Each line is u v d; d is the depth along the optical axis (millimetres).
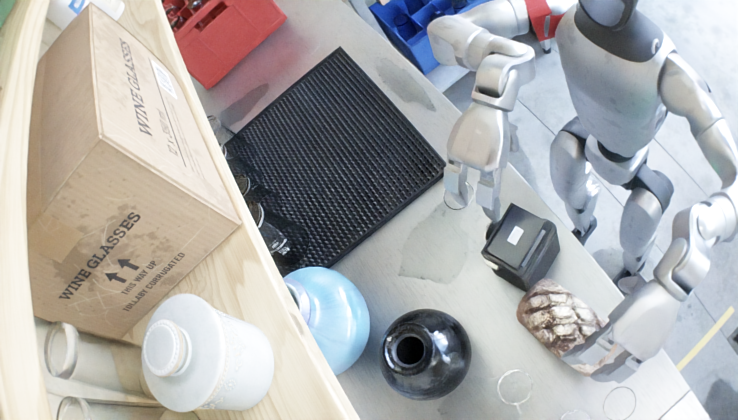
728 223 475
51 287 430
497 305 804
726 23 1631
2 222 188
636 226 985
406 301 874
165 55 756
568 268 775
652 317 480
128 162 395
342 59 1160
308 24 1278
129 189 414
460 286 844
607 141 849
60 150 390
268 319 474
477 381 767
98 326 513
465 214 890
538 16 712
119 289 492
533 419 703
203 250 527
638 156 915
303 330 466
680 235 489
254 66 1301
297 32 1283
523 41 2056
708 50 1642
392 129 1020
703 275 453
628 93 657
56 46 532
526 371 740
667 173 1578
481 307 814
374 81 1098
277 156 1122
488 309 808
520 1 720
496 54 645
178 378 379
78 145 375
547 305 679
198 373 374
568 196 1196
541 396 713
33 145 431
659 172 946
